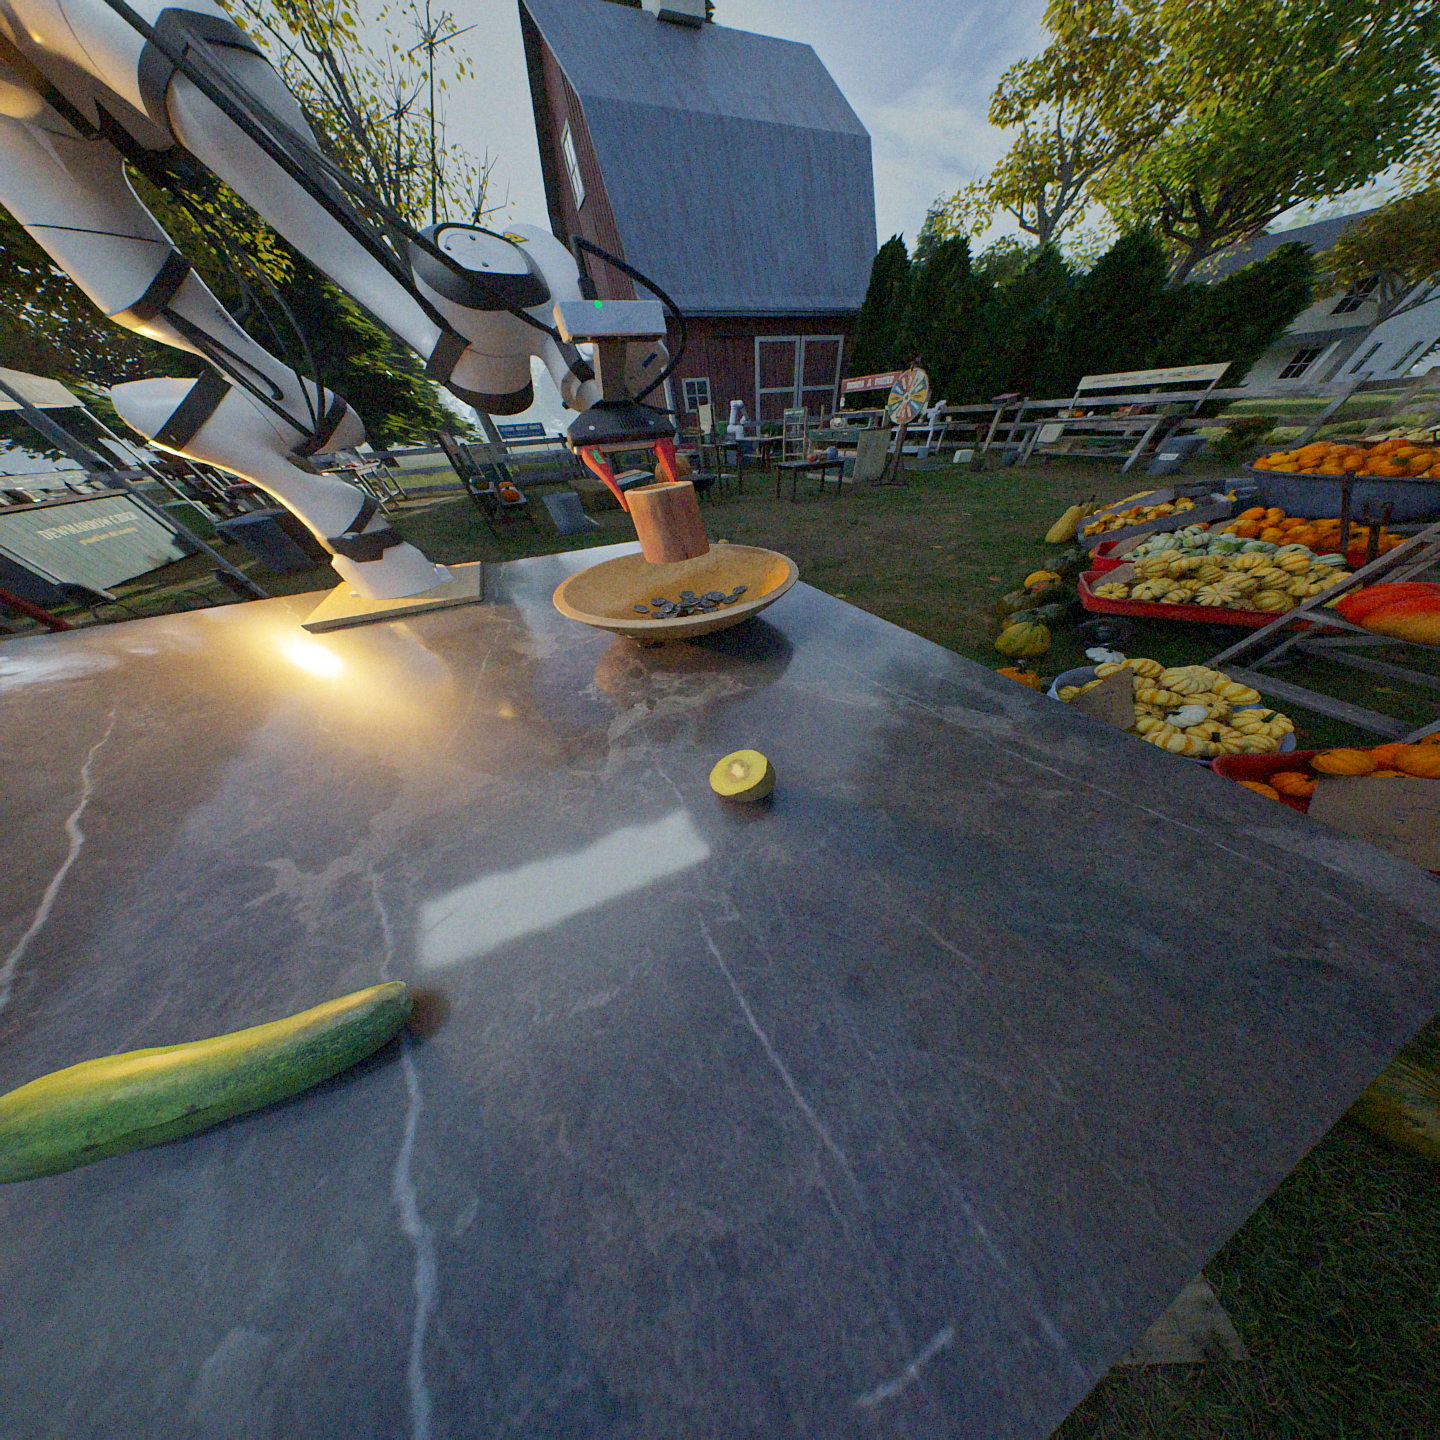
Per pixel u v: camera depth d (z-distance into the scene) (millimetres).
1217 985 204
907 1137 168
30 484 5909
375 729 432
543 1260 149
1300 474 2144
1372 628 1006
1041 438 6316
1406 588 998
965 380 9723
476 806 333
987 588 2574
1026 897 246
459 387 449
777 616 608
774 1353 131
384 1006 197
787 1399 125
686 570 676
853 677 458
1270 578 1484
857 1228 150
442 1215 159
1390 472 1968
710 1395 126
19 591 3429
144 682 558
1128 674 1200
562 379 415
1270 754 932
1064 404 7685
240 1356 137
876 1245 147
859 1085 182
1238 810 286
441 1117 182
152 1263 154
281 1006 222
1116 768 324
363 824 325
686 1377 129
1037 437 6455
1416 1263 547
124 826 339
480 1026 209
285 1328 141
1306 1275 543
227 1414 129
